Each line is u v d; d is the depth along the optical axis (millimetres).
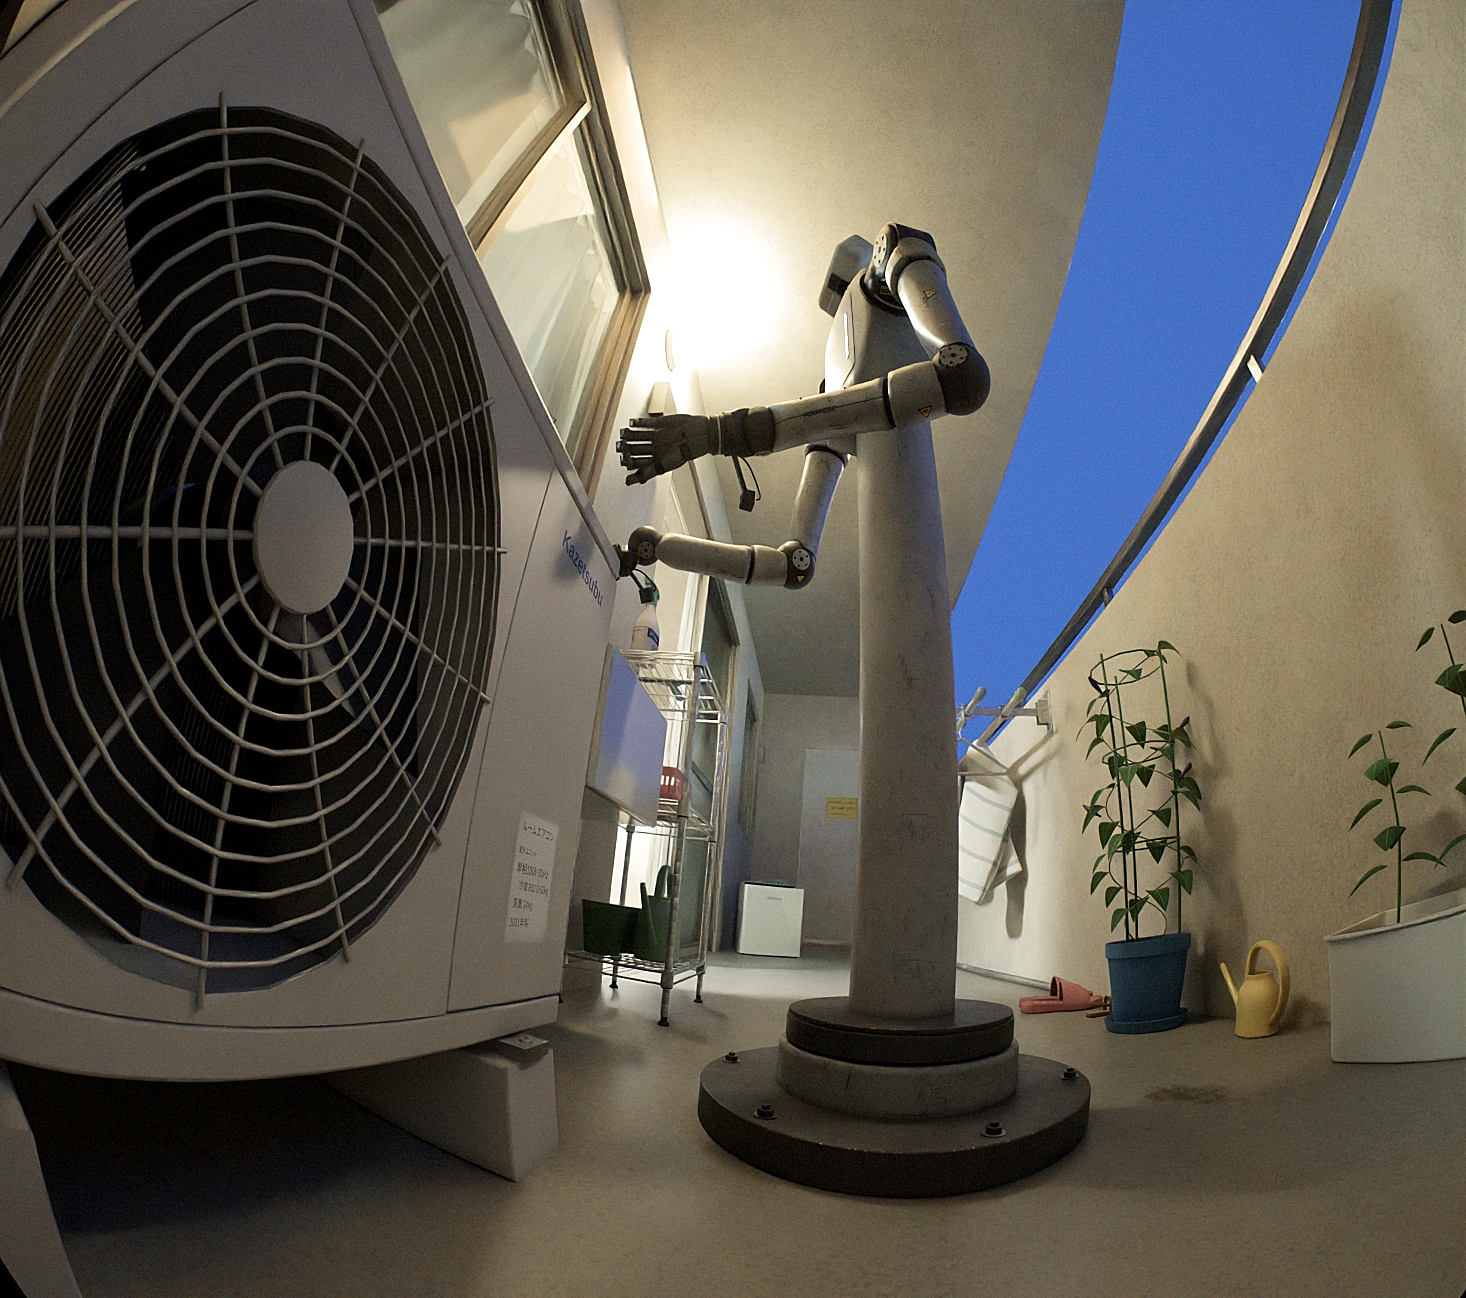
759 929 3688
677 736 2947
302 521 231
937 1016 608
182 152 191
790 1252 295
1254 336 789
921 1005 612
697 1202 369
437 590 495
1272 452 768
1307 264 593
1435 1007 181
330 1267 145
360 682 282
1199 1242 176
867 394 779
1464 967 154
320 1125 295
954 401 732
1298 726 705
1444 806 316
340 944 370
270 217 217
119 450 238
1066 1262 223
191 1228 96
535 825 512
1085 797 1679
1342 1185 123
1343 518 578
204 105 105
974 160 1592
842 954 4368
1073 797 1777
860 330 978
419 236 288
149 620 178
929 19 1182
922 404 748
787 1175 428
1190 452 1119
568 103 1236
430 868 349
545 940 521
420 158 273
